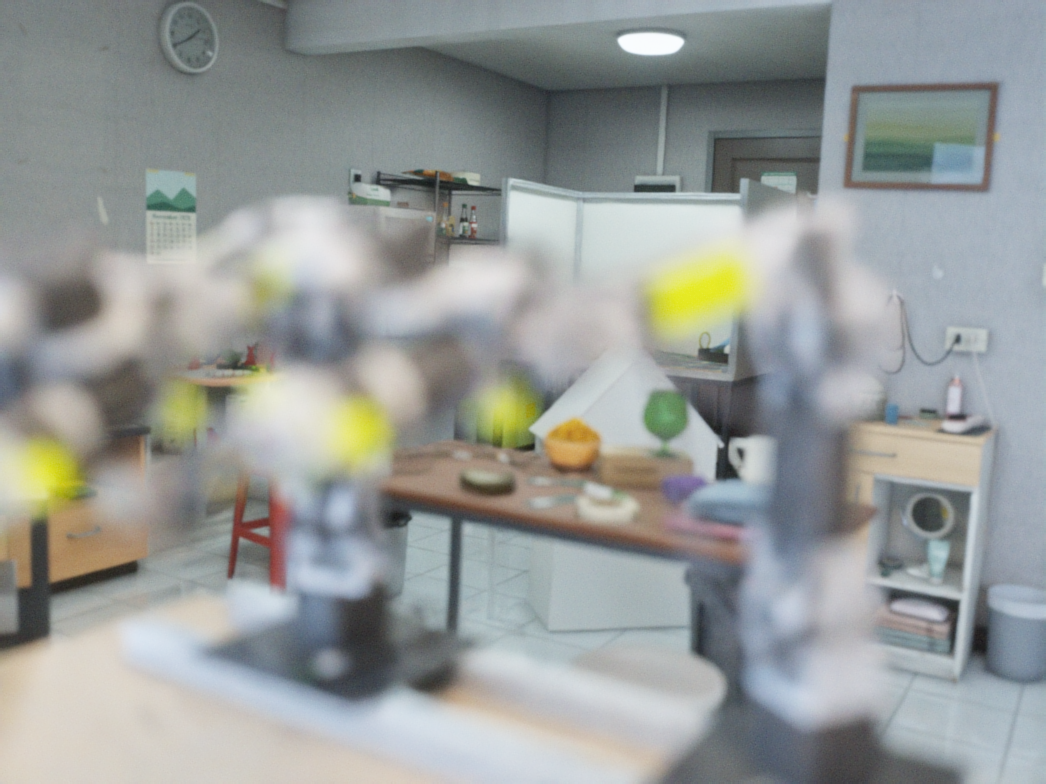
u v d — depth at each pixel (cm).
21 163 364.3
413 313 61.4
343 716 98.2
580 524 188.2
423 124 567.4
